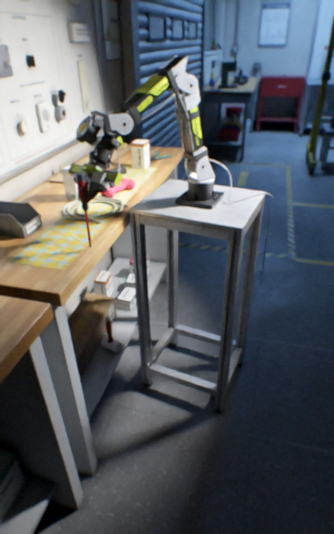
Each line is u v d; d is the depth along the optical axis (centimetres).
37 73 146.7
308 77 618.7
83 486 139.6
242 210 127.9
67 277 98.2
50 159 168.9
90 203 140.6
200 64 436.9
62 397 119.4
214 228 120.7
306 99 588.4
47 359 110.8
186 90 109.7
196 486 139.0
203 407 169.1
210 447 152.3
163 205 132.8
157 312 228.3
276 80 596.6
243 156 496.0
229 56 638.6
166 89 106.0
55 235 119.1
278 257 282.0
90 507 133.2
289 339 206.0
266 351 198.5
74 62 172.3
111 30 211.1
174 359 194.8
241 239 119.1
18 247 112.8
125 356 197.2
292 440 154.2
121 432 158.9
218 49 603.0
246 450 150.9
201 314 226.0
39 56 146.5
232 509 131.9
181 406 169.8
